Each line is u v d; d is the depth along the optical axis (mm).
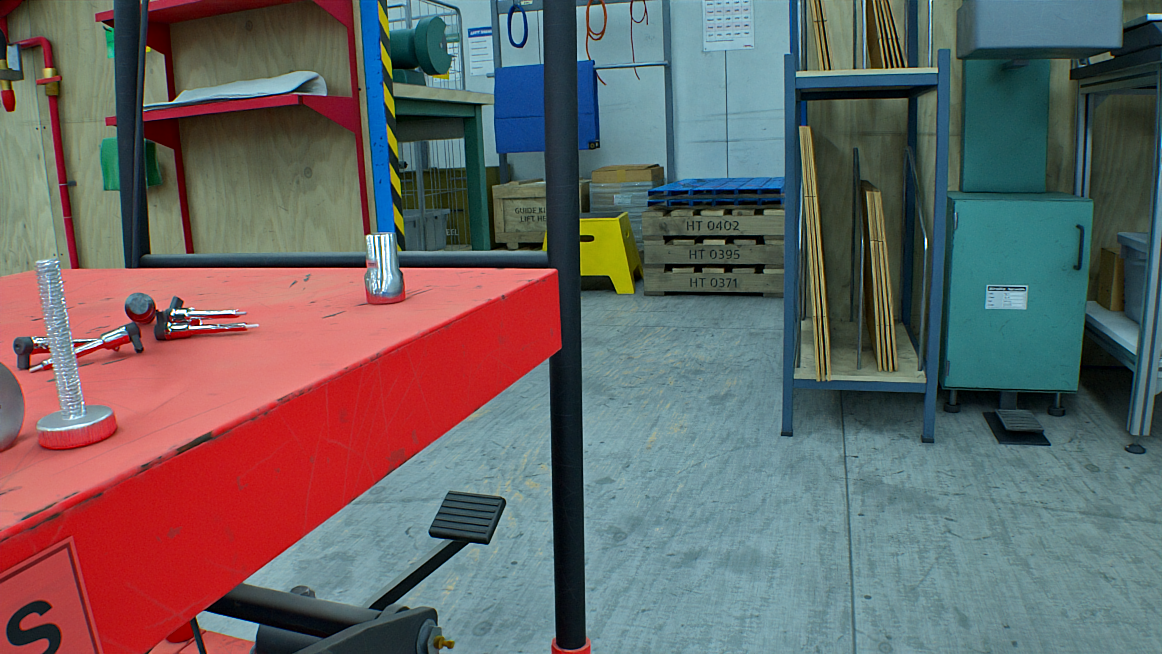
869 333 2231
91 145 2242
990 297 1914
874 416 2043
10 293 560
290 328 388
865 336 2220
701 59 4643
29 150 2321
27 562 181
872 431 1940
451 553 998
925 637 1115
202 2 1836
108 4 2115
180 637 830
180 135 2141
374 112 1959
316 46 1963
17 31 2235
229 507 252
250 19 1998
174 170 2173
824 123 2400
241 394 281
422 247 4027
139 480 217
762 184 3889
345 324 392
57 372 231
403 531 1531
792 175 1796
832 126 2396
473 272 540
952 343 1966
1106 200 2217
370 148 1988
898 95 2246
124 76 747
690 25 4614
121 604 210
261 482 267
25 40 2192
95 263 2338
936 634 1119
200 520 240
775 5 4456
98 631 202
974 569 1285
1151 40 1563
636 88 4788
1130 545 1308
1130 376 2243
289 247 2120
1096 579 1216
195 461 238
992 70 1995
